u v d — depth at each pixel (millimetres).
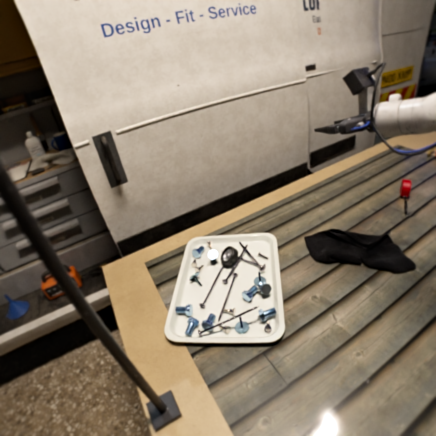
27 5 717
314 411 483
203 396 540
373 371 523
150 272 885
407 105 481
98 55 847
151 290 820
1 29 1019
